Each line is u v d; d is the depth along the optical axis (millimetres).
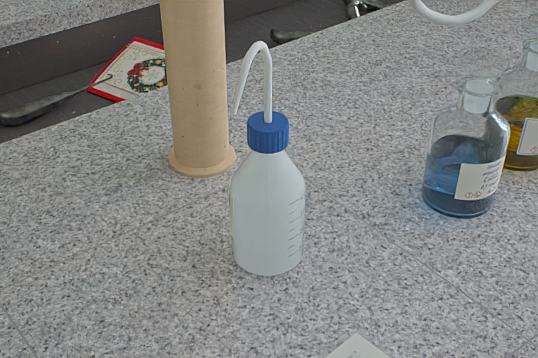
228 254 636
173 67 662
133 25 1119
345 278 614
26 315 578
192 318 577
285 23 1237
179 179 721
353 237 655
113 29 1100
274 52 938
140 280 610
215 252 638
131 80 1040
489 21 1016
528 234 661
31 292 598
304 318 578
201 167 724
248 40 1185
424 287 606
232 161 739
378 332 567
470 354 551
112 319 575
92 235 654
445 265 627
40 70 1058
